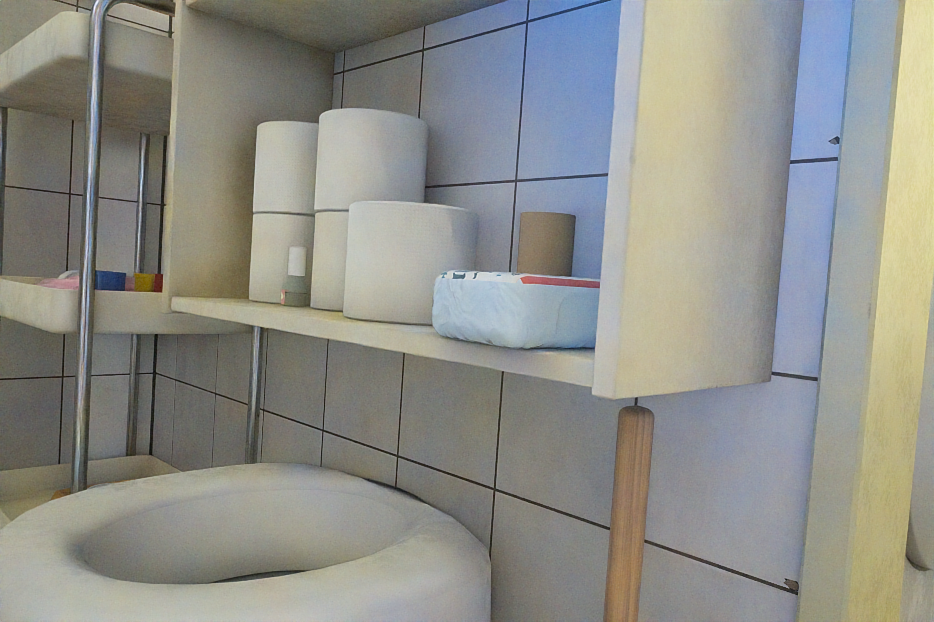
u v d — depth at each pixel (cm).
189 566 70.6
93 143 79.2
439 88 78.6
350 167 69.9
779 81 49.4
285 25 82.9
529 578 68.8
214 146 82.5
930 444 66.2
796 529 51.4
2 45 112.0
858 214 47.6
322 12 77.9
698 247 43.6
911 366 53.8
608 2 63.3
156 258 130.9
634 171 38.2
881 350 48.5
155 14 127.3
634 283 39.1
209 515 72.1
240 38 83.6
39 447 120.2
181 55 79.1
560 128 66.8
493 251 72.6
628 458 50.9
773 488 52.6
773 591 52.5
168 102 97.6
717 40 43.1
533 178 69.3
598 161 63.8
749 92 46.5
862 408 47.4
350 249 61.2
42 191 117.6
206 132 81.7
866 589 50.6
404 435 82.1
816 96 50.8
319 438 94.3
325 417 93.3
